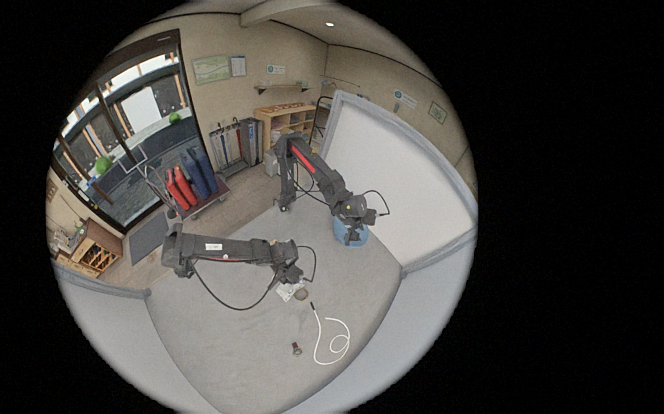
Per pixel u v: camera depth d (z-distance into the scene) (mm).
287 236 675
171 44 476
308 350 354
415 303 244
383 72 936
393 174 411
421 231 351
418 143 229
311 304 473
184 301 481
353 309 436
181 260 270
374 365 162
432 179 240
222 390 220
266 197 1934
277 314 465
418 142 227
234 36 741
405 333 174
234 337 403
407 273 443
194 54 731
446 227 209
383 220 558
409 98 864
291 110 1857
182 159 1252
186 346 349
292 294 501
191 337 381
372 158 472
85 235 696
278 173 2228
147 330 315
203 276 559
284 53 1220
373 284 487
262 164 2375
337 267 567
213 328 421
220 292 521
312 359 323
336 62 1482
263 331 422
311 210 762
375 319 376
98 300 173
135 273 1231
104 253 1088
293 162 522
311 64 1580
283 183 600
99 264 997
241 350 367
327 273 556
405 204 406
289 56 1296
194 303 481
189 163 1181
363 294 469
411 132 238
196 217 1760
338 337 369
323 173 344
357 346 316
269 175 2179
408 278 410
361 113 394
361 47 799
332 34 752
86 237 707
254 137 1954
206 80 1076
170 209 1744
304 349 359
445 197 197
